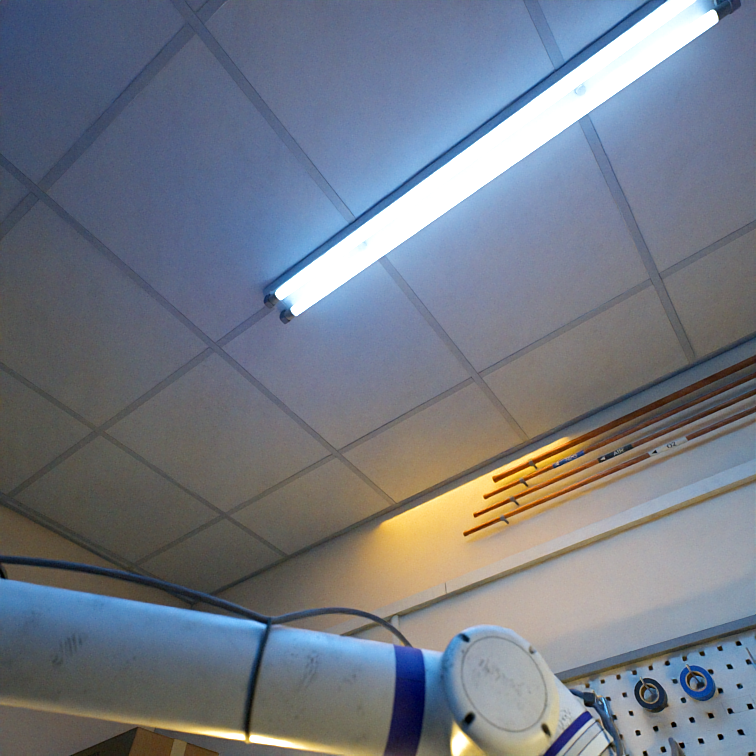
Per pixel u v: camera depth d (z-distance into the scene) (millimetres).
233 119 1214
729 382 1564
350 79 1167
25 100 1184
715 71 1167
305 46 1127
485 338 1602
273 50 1131
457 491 1955
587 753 508
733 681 1074
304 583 2142
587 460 1691
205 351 1614
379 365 1659
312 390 1719
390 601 1807
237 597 2358
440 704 405
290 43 1123
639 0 1085
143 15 1089
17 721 1761
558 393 1741
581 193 1331
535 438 1865
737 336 1610
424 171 1279
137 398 1729
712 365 1639
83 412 1764
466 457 1926
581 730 524
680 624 1231
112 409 1758
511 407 1777
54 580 2076
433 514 1953
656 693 1139
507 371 1682
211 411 1770
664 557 1351
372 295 1504
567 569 1491
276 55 1137
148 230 1376
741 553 1250
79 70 1149
